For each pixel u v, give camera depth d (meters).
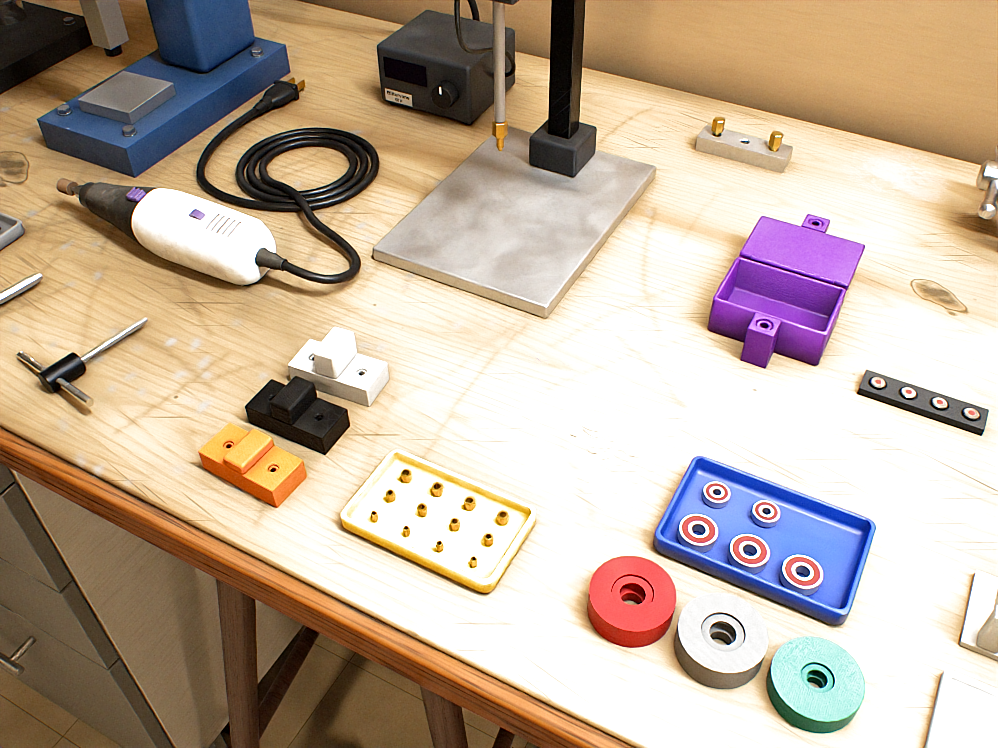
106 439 0.596
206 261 0.684
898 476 0.570
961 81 0.798
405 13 1.035
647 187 0.797
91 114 0.834
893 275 0.710
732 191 0.792
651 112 0.888
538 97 0.910
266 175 0.800
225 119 0.884
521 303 0.677
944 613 0.502
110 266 0.724
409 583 0.519
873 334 0.663
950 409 0.602
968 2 0.757
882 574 0.520
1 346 0.659
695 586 0.516
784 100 0.887
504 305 0.687
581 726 0.459
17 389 0.628
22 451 0.589
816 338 0.624
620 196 0.766
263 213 0.773
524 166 0.799
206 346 0.658
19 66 0.934
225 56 0.896
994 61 0.775
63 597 0.911
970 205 0.777
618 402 0.617
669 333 0.664
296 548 0.535
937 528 0.542
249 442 0.561
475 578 0.507
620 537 0.540
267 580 0.521
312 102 0.906
